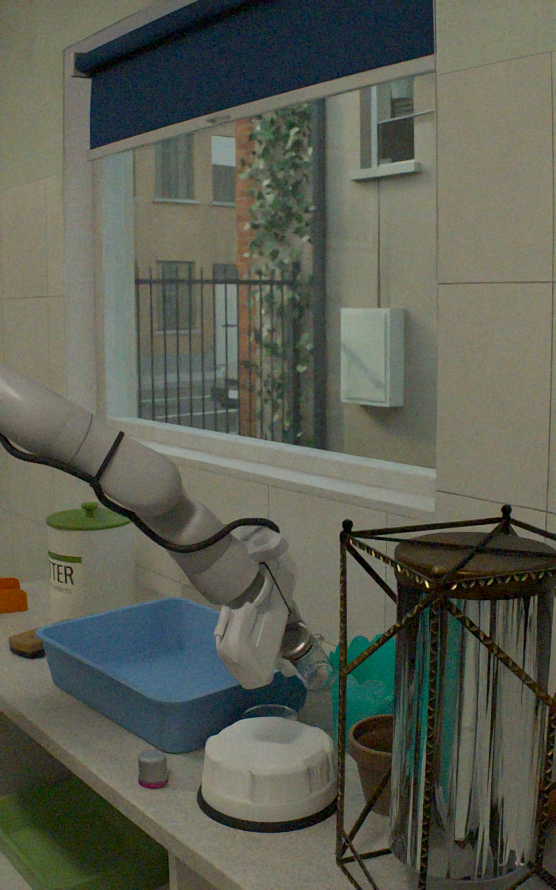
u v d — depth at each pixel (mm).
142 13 1940
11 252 2531
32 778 2176
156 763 1195
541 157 1191
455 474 1366
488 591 831
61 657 1482
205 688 1524
